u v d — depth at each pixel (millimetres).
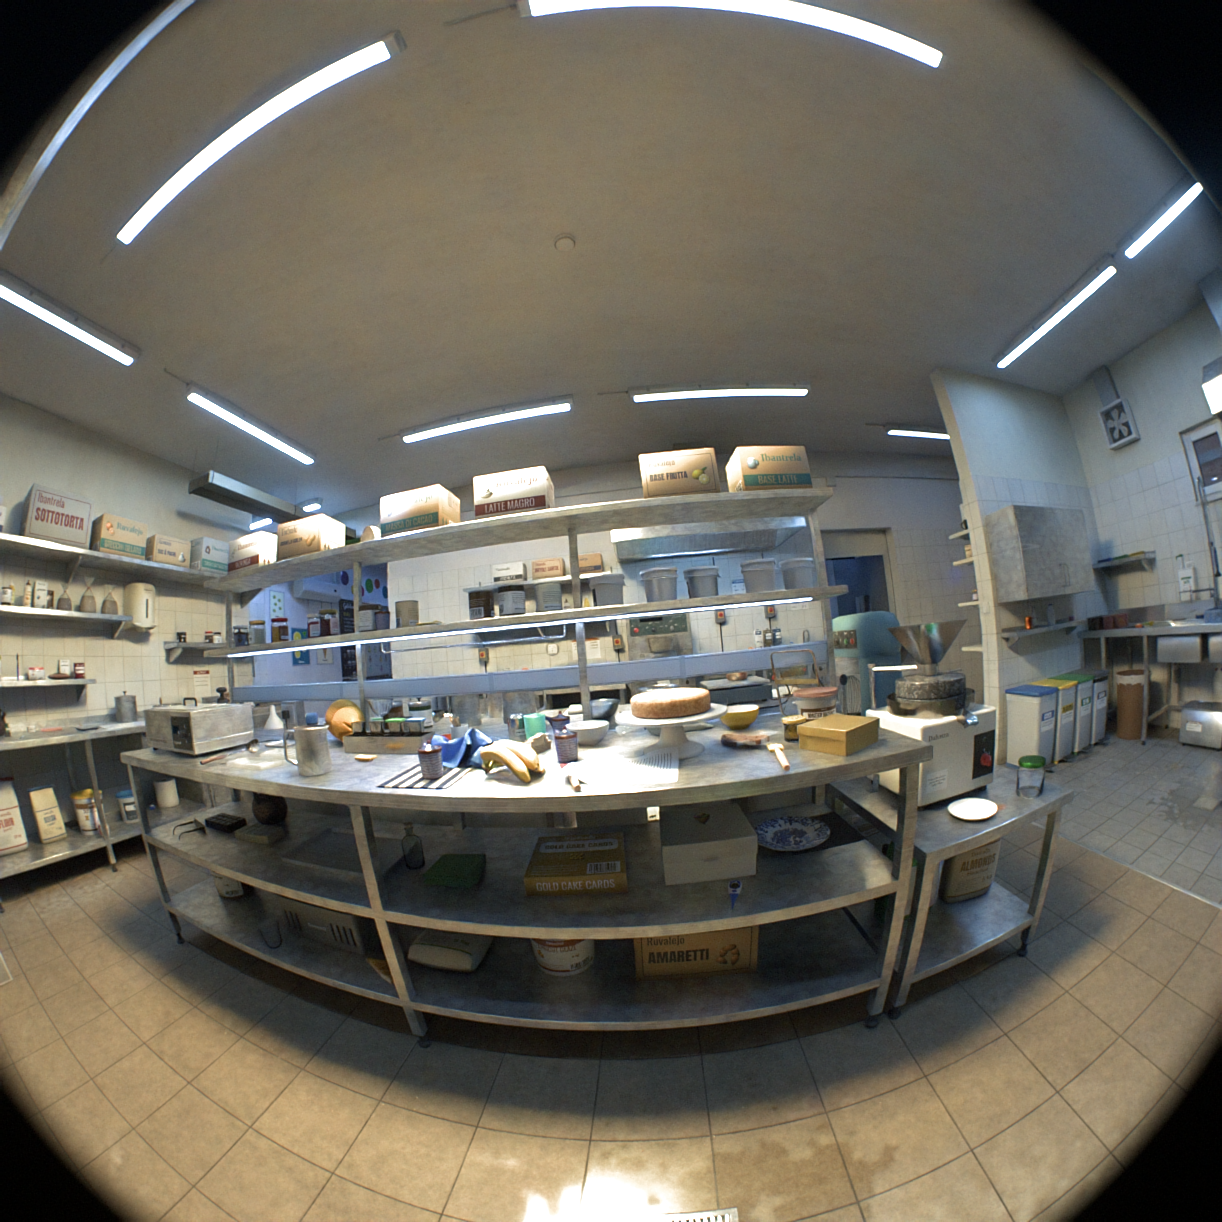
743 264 1843
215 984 910
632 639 3733
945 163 821
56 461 1358
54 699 1418
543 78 775
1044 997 522
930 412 3269
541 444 4039
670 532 3620
